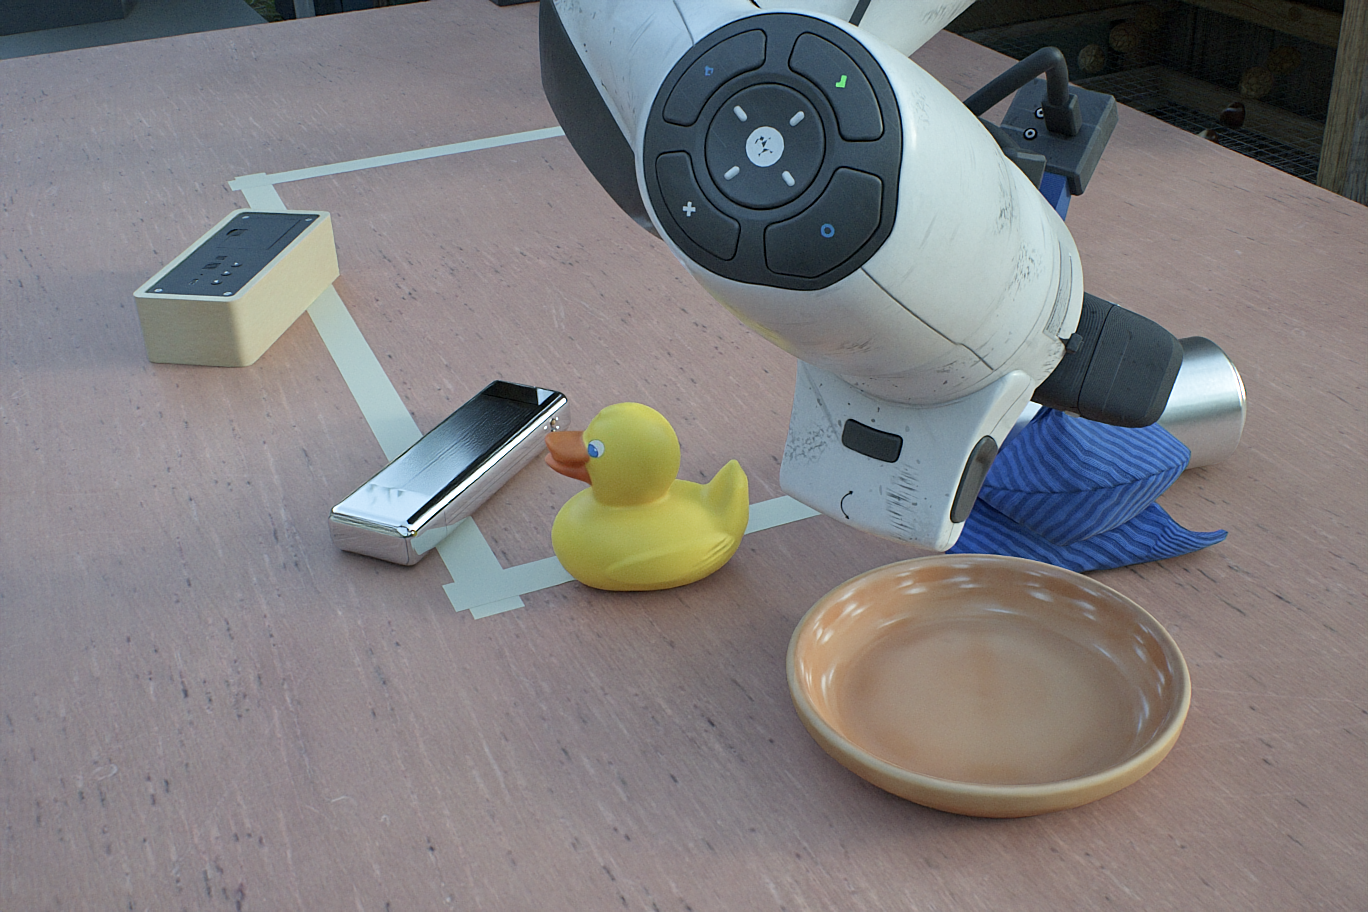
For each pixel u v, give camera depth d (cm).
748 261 40.7
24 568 78.4
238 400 93.4
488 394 87.2
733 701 67.1
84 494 84.5
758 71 40.3
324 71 154.1
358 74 152.7
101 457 88.0
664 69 41.9
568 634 71.8
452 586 75.4
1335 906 55.8
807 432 54.7
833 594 68.8
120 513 82.6
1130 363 58.0
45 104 148.1
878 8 46.1
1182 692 62.0
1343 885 56.7
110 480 85.7
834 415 54.0
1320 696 65.9
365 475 85.1
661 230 41.8
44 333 102.8
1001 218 44.3
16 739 66.8
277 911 57.6
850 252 40.2
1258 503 79.1
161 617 74.2
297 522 81.1
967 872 58.0
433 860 59.6
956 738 63.0
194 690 69.2
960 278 43.3
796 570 75.5
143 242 116.3
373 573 76.8
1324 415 86.7
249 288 96.6
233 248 102.7
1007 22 214.3
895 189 39.7
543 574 76.0
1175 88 226.8
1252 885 56.8
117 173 130.0
